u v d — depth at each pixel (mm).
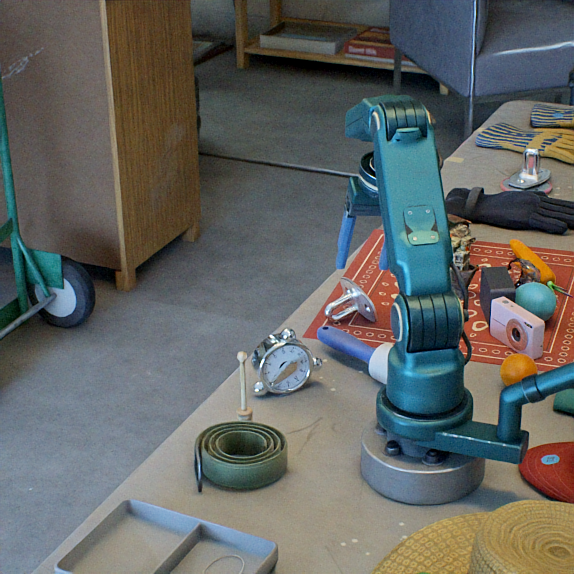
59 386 3283
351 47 5372
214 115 5067
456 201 2291
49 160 3653
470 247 2170
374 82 5391
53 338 3505
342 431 1706
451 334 1506
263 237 4054
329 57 5402
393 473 1553
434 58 4452
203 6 5967
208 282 3785
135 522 1536
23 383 3299
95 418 3147
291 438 1693
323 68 5572
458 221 2186
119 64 3474
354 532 1516
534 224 2236
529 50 4267
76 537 1518
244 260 3911
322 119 5003
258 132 4889
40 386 3285
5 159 3345
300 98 5228
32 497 2866
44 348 3457
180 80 3779
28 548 2708
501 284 1929
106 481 2915
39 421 3140
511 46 4257
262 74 5515
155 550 1489
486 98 4293
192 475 1624
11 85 3603
